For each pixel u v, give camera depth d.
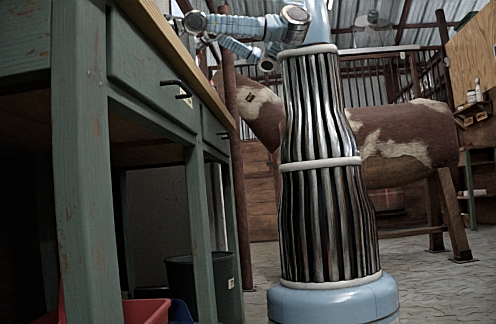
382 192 4.965
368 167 2.858
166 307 0.966
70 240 0.464
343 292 1.302
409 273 2.520
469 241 3.405
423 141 2.825
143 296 1.901
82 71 0.490
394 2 6.796
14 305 1.163
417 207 5.033
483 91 4.281
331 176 1.422
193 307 1.545
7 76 0.491
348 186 1.396
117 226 1.886
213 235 2.029
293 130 1.497
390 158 2.844
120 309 0.531
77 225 0.464
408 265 2.776
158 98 0.790
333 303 1.281
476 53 4.324
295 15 1.214
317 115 1.456
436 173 2.860
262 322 1.861
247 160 5.386
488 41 4.003
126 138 1.113
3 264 1.141
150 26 0.739
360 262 1.359
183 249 2.038
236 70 8.467
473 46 4.372
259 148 5.381
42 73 0.498
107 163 0.545
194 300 1.545
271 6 6.854
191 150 1.168
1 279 1.121
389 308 1.327
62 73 0.481
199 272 1.140
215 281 1.562
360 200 1.409
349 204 1.399
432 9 6.918
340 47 7.909
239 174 2.613
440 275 2.336
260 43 7.725
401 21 7.012
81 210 0.465
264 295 2.397
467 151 4.098
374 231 1.423
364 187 1.446
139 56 0.692
